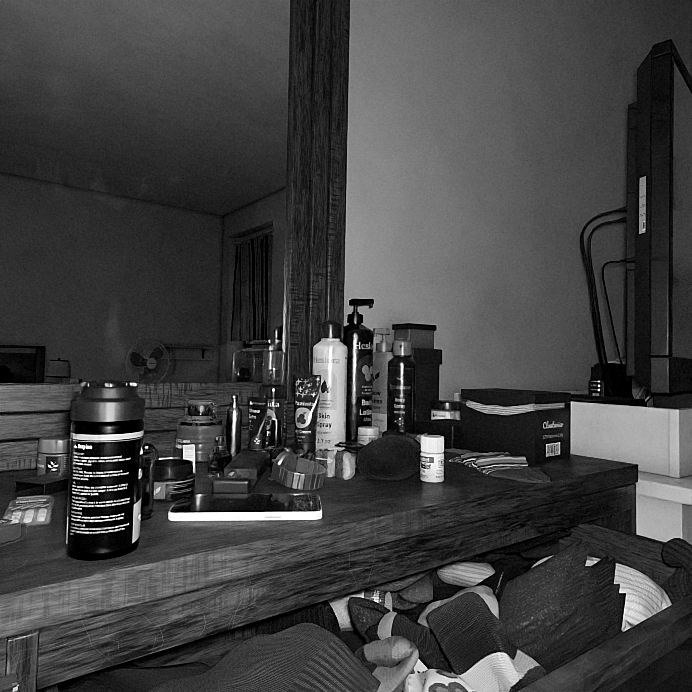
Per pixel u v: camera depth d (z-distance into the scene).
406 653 0.422
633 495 0.868
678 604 0.487
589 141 1.792
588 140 1.789
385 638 0.468
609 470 0.833
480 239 1.452
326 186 1.062
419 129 1.320
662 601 0.601
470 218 1.429
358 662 0.374
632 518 0.864
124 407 0.430
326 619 0.673
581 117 1.764
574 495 0.773
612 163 1.881
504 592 0.513
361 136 1.210
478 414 0.959
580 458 0.932
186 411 0.839
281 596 0.480
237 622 0.454
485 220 1.466
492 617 0.431
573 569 0.454
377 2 1.244
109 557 0.423
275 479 0.668
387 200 1.254
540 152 1.624
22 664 0.362
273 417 0.919
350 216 1.188
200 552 0.441
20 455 0.739
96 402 0.422
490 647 0.409
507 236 1.523
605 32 1.861
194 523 0.518
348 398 1.076
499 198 1.504
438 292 1.352
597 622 0.418
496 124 1.500
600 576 0.470
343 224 1.076
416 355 1.172
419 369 1.183
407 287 1.288
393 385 1.067
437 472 0.716
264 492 0.644
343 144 1.079
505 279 1.515
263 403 0.877
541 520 0.717
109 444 0.424
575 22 1.748
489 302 1.471
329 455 0.736
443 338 1.360
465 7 1.428
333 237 1.061
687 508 0.937
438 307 1.351
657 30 2.097
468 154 1.428
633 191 1.169
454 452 0.925
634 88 1.982
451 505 0.619
